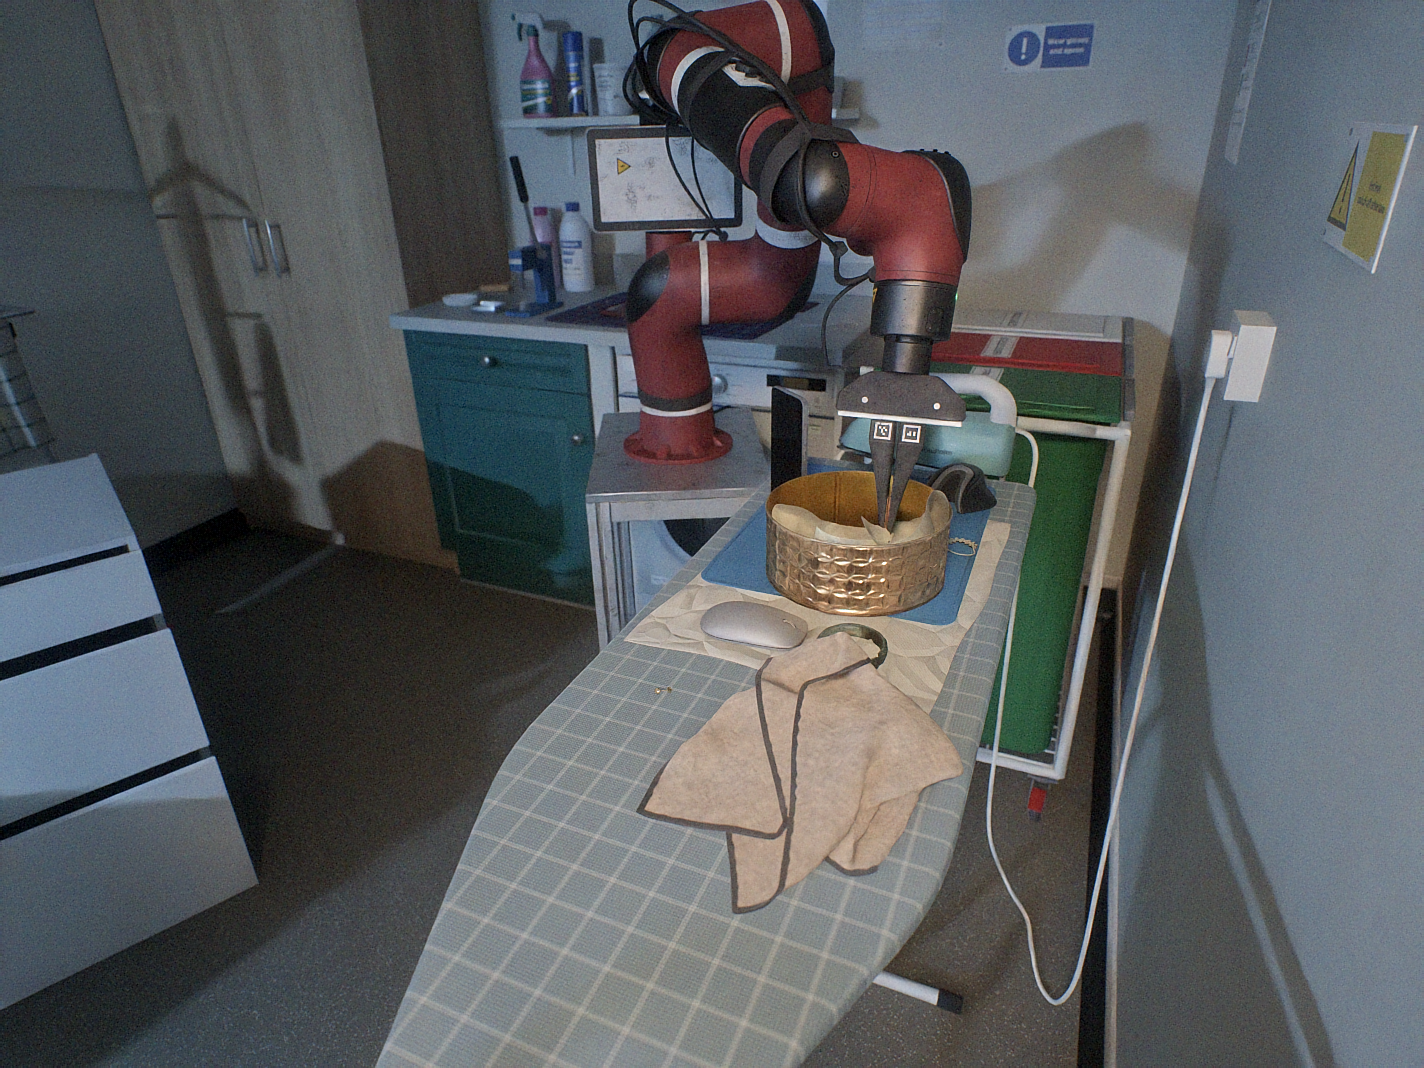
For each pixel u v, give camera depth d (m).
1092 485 1.548
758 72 0.895
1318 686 0.611
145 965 1.560
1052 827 1.800
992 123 2.143
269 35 2.313
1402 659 0.477
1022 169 2.157
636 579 2.497
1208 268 1.632
